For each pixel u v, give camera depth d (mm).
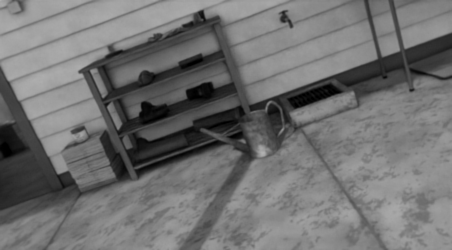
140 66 3035
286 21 2846
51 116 3118
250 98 3127
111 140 3185
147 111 2816
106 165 2978
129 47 2995
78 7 2914
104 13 2922
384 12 2998
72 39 2969
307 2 2955
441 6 2993
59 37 2953
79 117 3121
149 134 3177
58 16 2925
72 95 3074
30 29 2942
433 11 2999
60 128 3136
